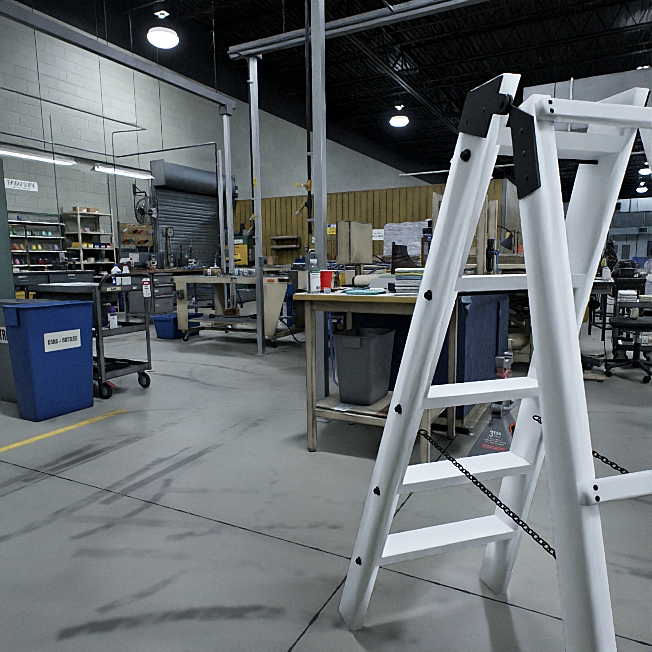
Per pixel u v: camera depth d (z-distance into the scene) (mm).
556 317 736
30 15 4771
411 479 1259
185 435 3075
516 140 822
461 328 2942
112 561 1794
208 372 4806
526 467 1344
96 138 10559
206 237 13595
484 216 3262
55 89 9730
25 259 9377
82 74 10213
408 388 1143
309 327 2689
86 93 10310
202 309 11086
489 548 1598
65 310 3456
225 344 6404
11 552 1861
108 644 1408
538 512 2101
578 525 691
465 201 948
